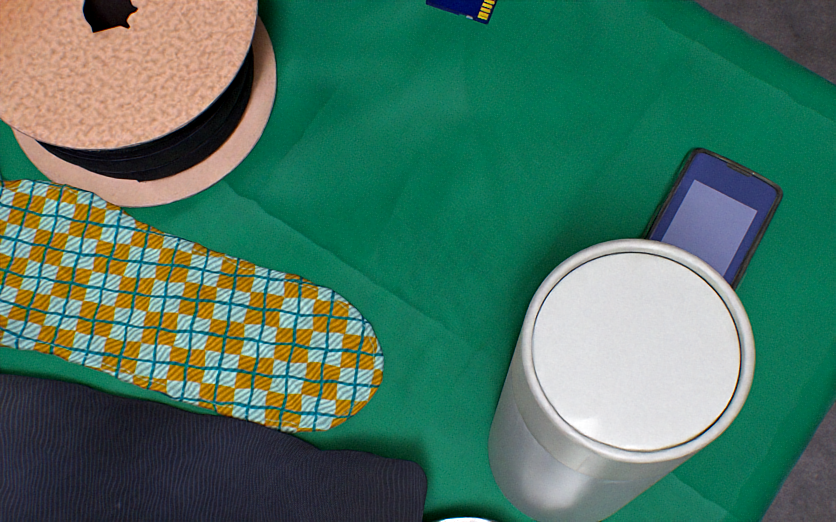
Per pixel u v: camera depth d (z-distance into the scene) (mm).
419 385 594
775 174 623
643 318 400
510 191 621
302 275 609
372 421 589
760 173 623
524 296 606
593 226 616
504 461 520
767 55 640
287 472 558
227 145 624
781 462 586
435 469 583
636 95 635
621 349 397
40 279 606
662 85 636
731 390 393
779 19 1596
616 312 400
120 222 613
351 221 616
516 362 412
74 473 573
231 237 614
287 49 642
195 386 590
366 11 648
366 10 648
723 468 583
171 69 553
